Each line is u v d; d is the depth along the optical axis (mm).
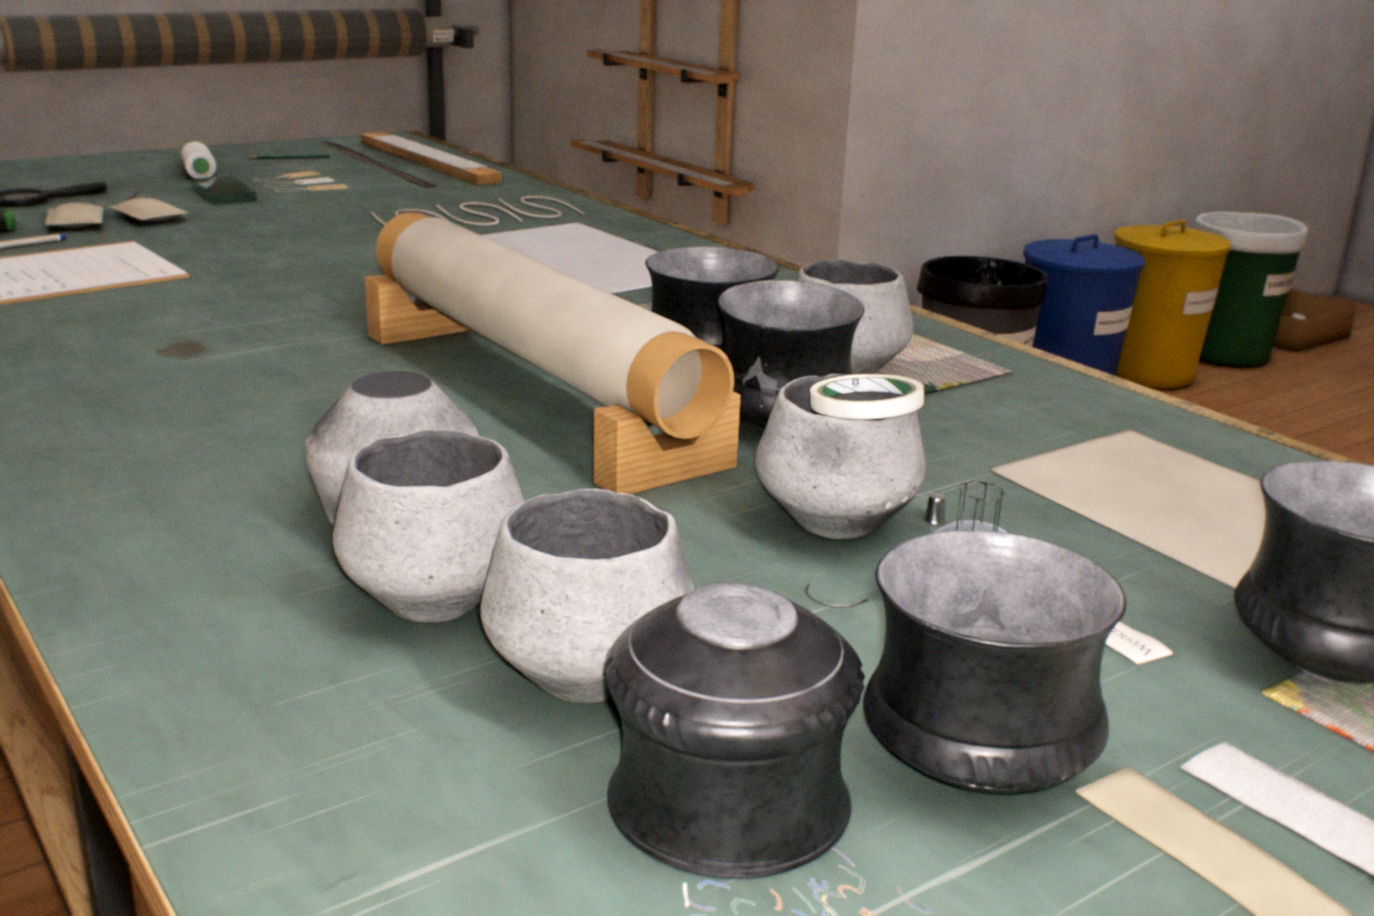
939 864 786
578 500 962
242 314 1725
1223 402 4235
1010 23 3875
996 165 4037
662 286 1480
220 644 984
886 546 1171
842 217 3740
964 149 3935
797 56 3749
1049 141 4141
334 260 1986
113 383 1477
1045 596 886
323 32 4302
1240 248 4373
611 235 2186
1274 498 959
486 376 1540
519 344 1389
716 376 1269
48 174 2474
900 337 1512
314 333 1664
